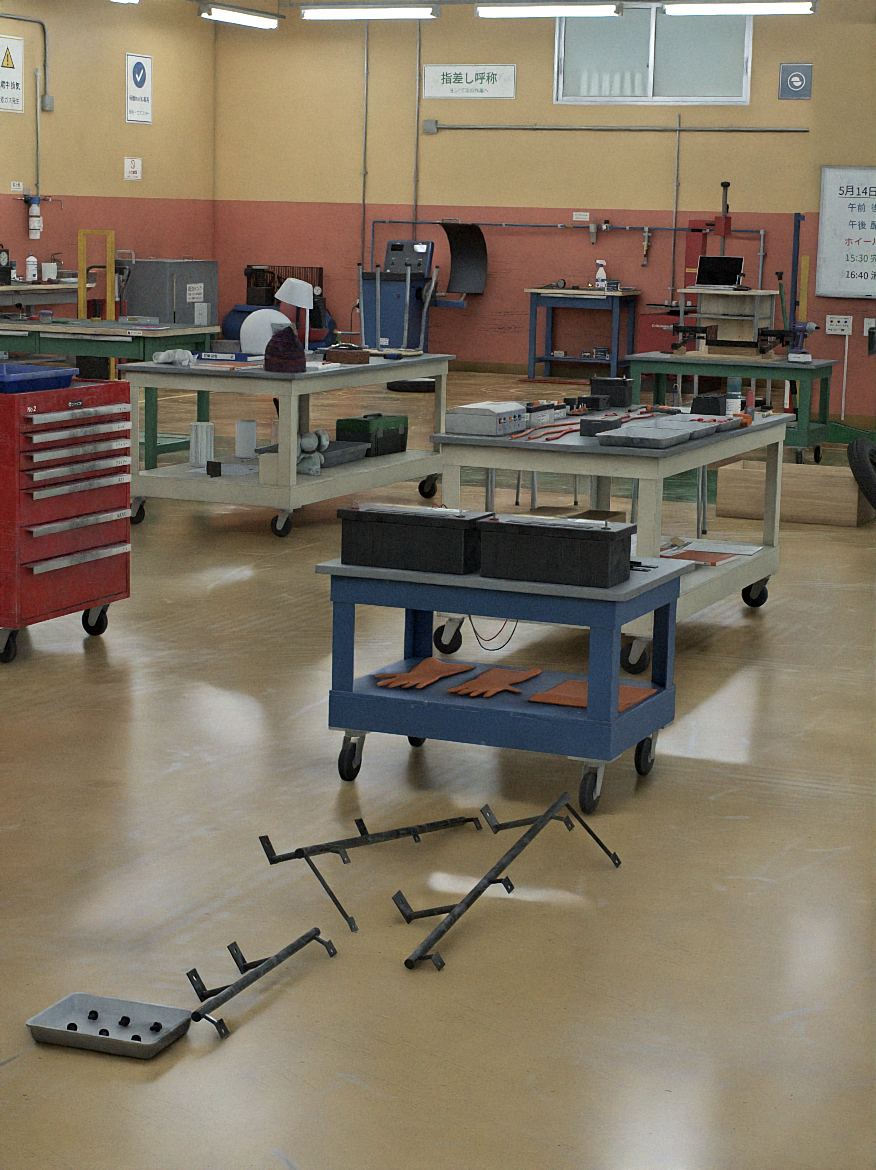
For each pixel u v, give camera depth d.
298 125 21.038
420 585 5.616
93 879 4.897
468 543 5.593
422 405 17.034
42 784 5.685
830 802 5.698
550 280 20.270
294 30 20.918
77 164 19.273
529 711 5.568
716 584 7.763
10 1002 4.135
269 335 10.862
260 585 8.753
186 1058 3.884
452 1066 3.877
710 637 7.898
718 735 6.405
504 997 4.224
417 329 20.081
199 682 6.946
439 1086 3.787
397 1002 4.183
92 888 4.833
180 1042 3.957
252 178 21.304
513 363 20.522
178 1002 4.155
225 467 10.605
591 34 19.869
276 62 21.036
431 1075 3.834
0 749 6.037
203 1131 3.580
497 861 5.107
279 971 4.337
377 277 11.086
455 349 20.729
